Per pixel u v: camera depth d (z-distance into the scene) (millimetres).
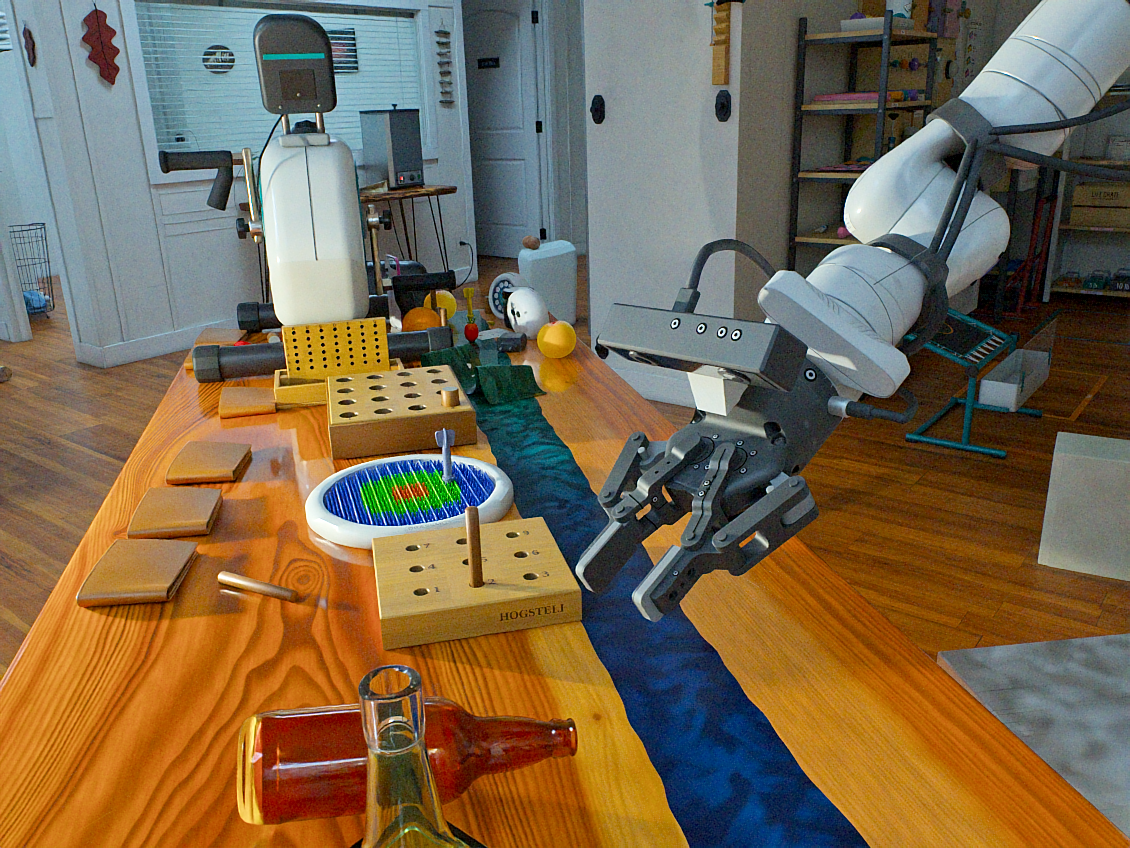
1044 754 788
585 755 693
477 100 7563
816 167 4026
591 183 3907
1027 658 921
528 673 795
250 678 802
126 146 4709
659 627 858
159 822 642
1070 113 581
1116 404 3748
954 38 4735
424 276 1913
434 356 1618
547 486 1183
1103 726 820
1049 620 2249
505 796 655
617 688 771
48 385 4543
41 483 3317
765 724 721
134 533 1059
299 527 1090
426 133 6273
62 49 4395
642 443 576
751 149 3541
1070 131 596
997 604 2327
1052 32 574
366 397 1389
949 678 769
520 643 840
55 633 883
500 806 646
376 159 5709
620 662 807
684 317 503
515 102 7331
